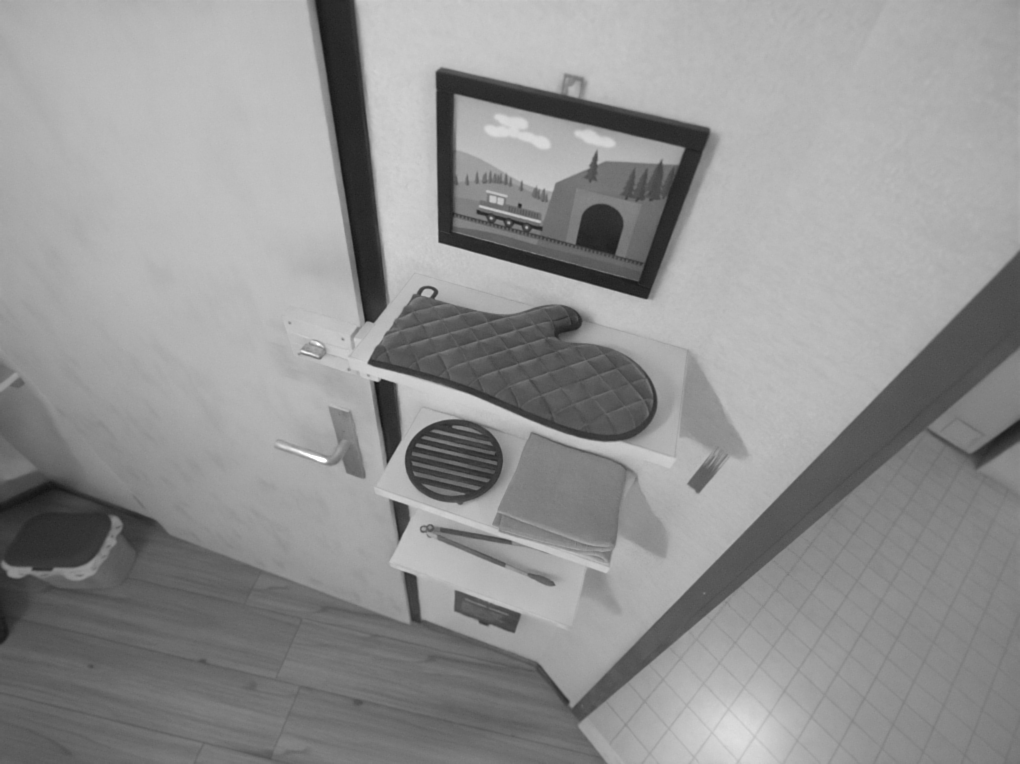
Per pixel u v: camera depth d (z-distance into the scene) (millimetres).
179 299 812
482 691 1641
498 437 832
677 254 531
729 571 741
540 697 1647
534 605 928
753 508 661
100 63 550
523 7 420
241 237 672
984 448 2577
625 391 517
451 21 443
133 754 1449
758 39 389
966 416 2449
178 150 601
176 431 1183
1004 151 344
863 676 1793
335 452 935
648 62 421
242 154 578
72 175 686
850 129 402
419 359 519
